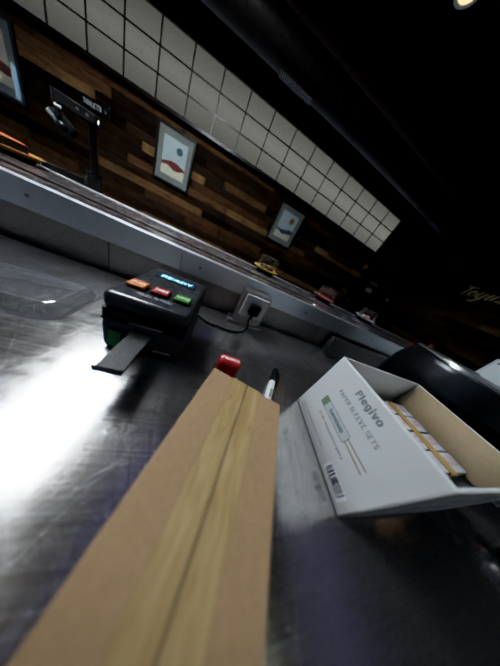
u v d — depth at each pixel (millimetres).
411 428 279
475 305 2377
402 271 3073
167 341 259
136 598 72
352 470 202
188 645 68
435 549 214
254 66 1574
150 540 87
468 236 2127
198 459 127
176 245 432
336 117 1450
